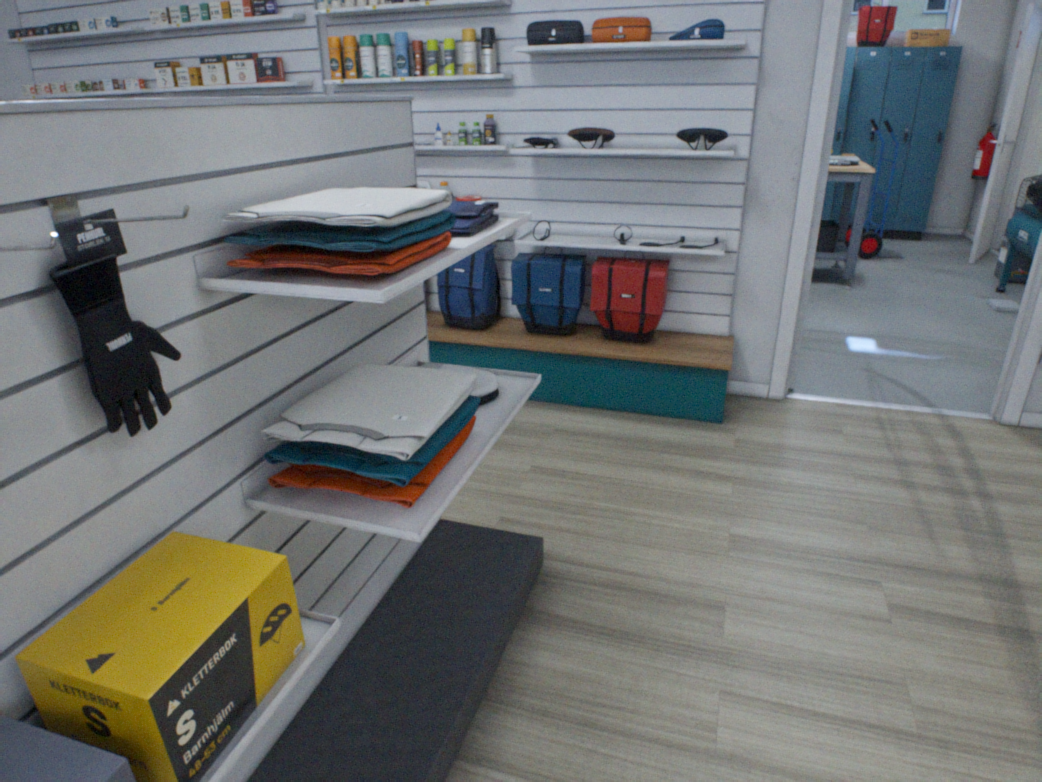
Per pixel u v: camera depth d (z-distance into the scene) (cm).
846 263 492.6
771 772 141.9
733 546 215.2
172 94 356.3
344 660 158.0
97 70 365.2
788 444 277.5
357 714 143.7
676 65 275.8
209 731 82.3
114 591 88.3
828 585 196.9
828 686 162.7
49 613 84.9
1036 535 216.2
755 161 282.5
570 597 194.6
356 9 293.1
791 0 255.6
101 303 81.4
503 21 290.1
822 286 506.2
